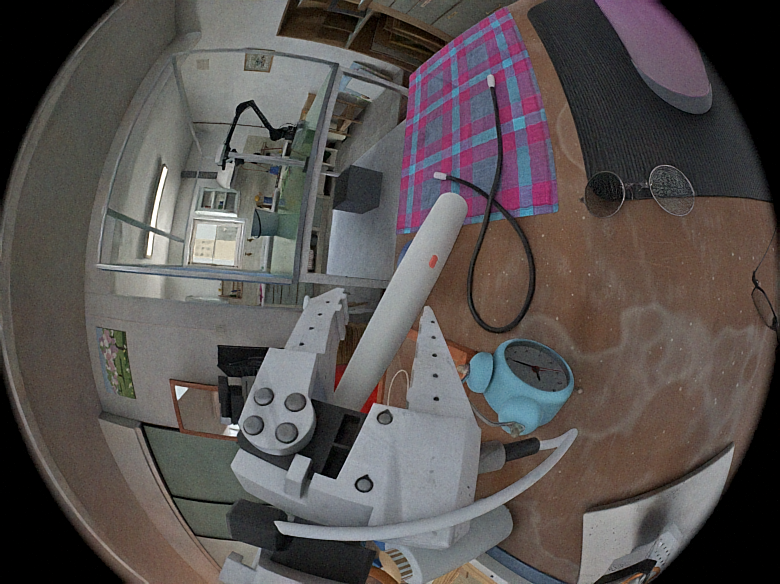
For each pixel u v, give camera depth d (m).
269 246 3.654
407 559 0.145
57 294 0.594
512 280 0.265
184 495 1.360
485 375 0.177
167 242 3.200
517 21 0.202
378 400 0.468
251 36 1.464
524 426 0.142
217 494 1.545
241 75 2.110
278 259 1.810
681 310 0.100
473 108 0.313
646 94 0.090
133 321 1.285
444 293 0.365
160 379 1.404
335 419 0.071
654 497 0.059
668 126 0.082
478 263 0.312
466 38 0.303
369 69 2.229
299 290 3.919
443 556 0.143
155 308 1.392
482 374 0.178
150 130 1.612
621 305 0.155
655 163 0.109
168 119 1.954
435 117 0.396
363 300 2.539
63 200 0.527
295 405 0.064
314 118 1.192
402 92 1.276
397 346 0.123
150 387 1.351
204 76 1.891
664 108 0.077
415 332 0.384
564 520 0.140
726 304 0.054
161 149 2.108
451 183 0.359
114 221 1.136
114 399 1.133
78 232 0.829
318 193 3.920
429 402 0.078
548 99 0.204
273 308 1.891
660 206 0.116
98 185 0.975
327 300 0.125
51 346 0.460
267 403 0.065
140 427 1.214
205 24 1.005
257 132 3.704
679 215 0.095
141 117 1.078
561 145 0.202
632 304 0.145
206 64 1.675
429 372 0.090
